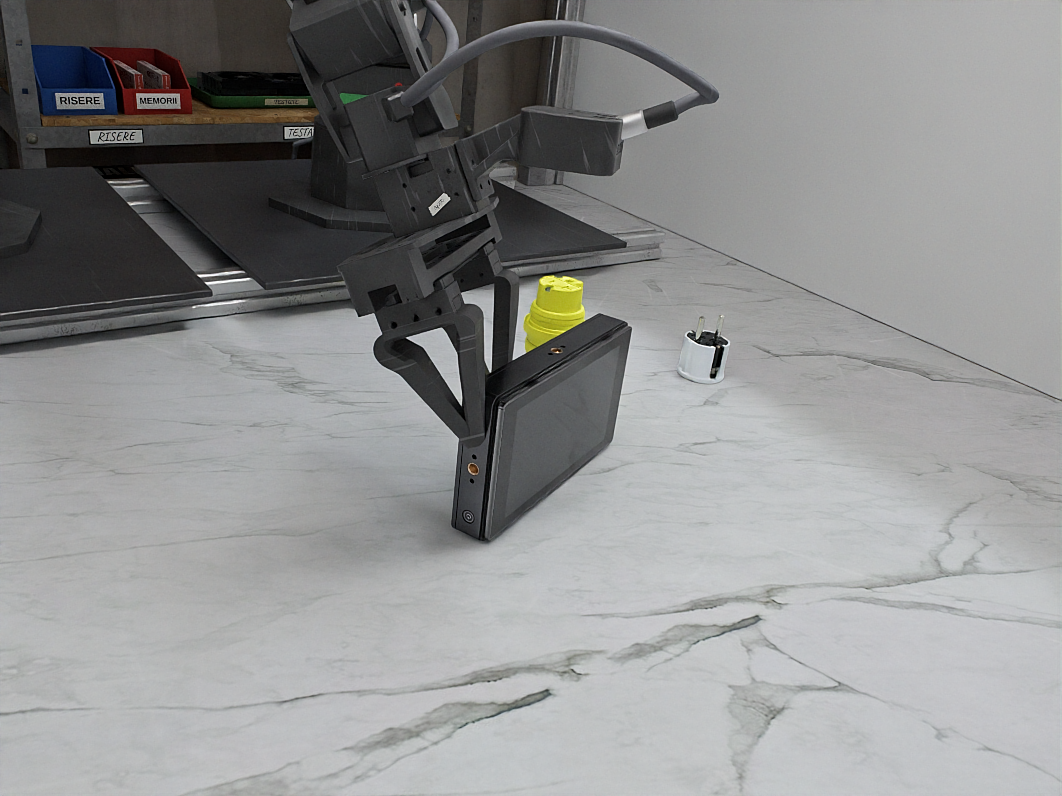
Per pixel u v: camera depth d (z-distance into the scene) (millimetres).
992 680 448
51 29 1805
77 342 664
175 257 740
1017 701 437
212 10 1969
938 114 818
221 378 640
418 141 449
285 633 422
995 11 763
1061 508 610
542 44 2512
